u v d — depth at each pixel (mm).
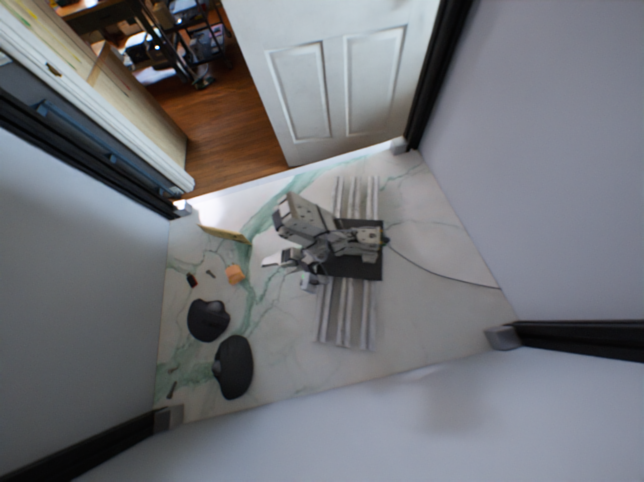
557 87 260
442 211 537
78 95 1041
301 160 1653
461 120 428
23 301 314
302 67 1048
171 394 457
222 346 458
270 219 608
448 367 371
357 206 546
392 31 921
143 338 479
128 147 1341
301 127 1374
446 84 442
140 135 1354
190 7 2228
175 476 234
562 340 311
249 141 1932
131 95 1513
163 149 1708
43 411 304
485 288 452
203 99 2327
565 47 242
